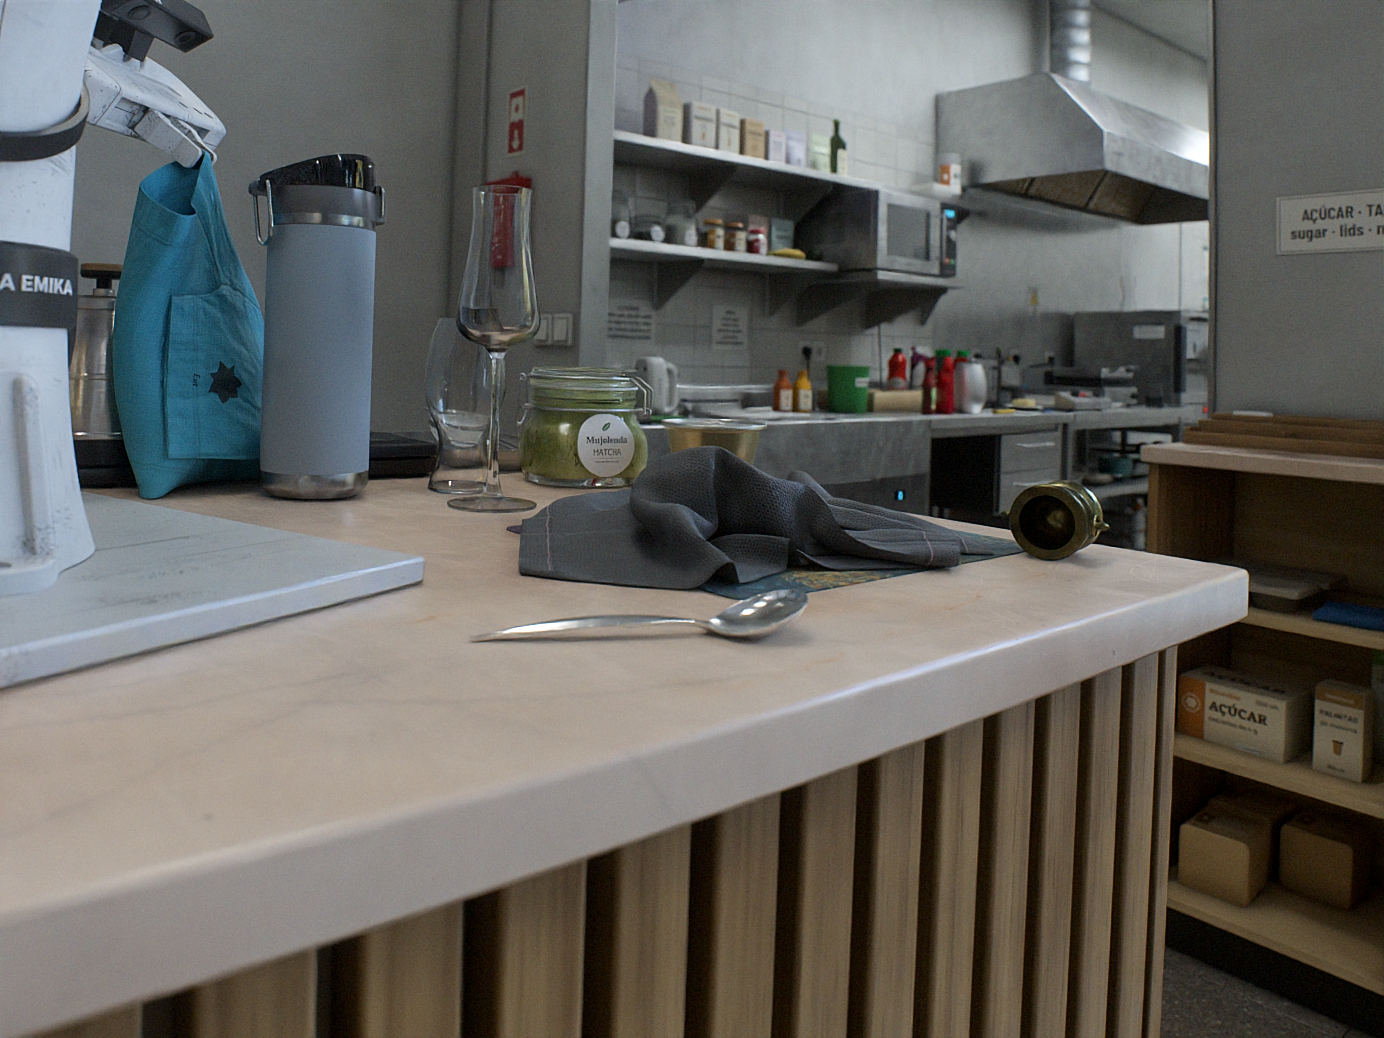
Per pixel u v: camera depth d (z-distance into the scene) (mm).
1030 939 495
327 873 234
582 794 279
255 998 257
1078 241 5475
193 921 215
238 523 555
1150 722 564
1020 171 4329
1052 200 5094
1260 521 2026
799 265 3661
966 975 452
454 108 3160
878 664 377
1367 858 1785
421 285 3085
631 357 3570
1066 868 507
